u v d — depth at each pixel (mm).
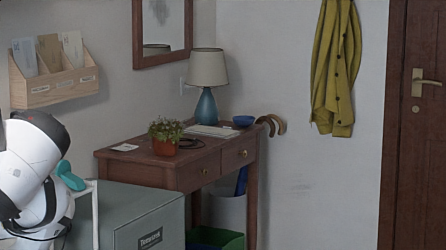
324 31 3562
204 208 4078
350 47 3580
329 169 3839
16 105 2745
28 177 1435
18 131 1457
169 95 3669
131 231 2694
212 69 3557
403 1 3526
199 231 3875
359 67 3681
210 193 3947
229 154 3435
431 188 3626
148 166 3089
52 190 1507
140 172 3111
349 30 3567
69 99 2919
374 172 3737
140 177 3115
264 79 3914
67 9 2977
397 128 3639
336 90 3573
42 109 2911
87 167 3183
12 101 2751
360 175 3771
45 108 2925
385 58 3617
